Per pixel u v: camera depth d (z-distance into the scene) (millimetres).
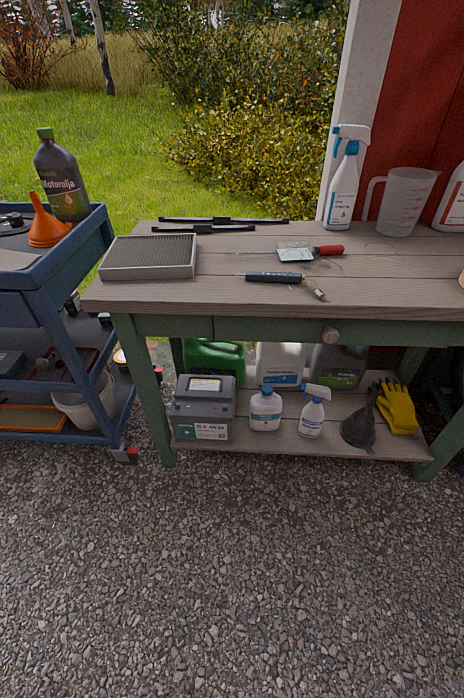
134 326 743
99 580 955
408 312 626
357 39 695
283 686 785
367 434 1046
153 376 903
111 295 672
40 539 1042
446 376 1458
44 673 812
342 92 760
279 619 879
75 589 940
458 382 1270
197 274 732
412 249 801
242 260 778
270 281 691
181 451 1267
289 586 934
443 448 997
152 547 1017
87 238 878
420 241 835
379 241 841
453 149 862
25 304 703
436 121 823
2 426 1138
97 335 1106
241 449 1085
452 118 817
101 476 1197
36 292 684
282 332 718
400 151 873
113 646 846
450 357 1377
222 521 1070
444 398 1311
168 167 4417
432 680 788
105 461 1242
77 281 885
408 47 734
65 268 827
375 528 1043
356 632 856
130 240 826
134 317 729
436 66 753
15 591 940
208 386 1069
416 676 793
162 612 896
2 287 680
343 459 1226
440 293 649
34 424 1161
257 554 996
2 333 1126
